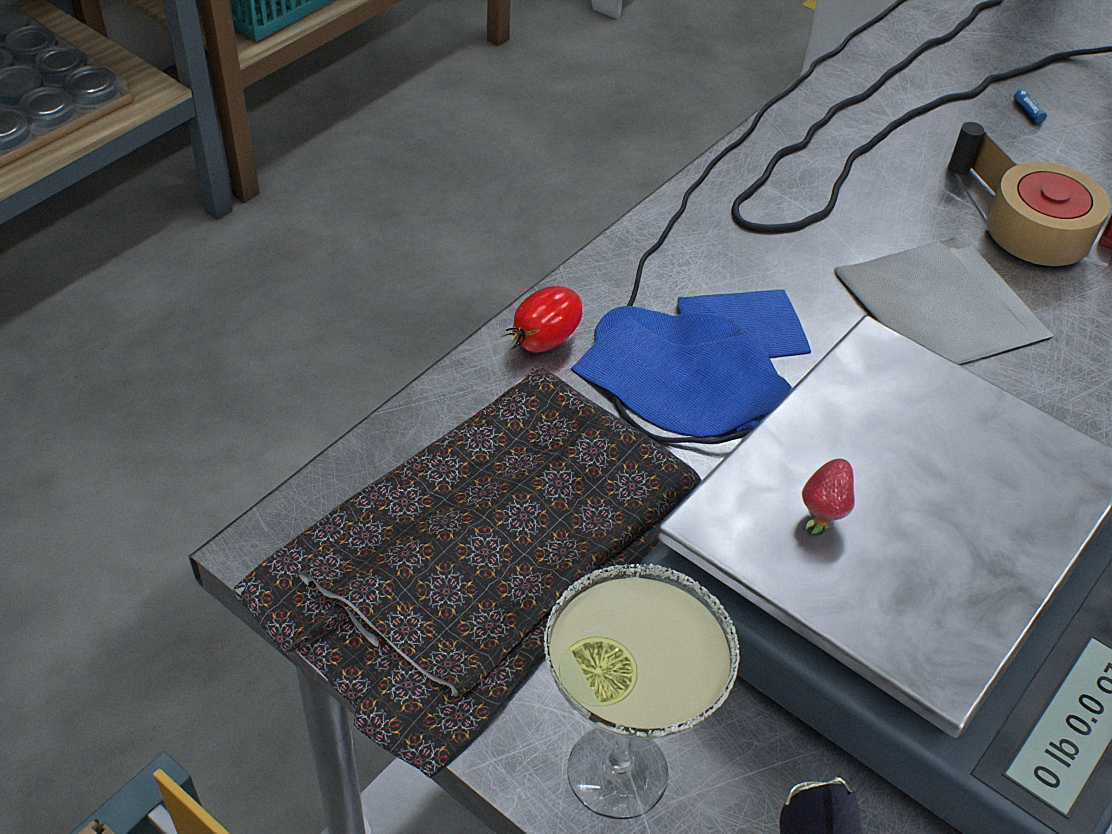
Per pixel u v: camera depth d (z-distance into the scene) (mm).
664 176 2663
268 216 2522
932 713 850
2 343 2266
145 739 1785
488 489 1070
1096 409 1183
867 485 969
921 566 922
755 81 2904
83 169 2185
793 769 933
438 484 1078
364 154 2665
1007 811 846
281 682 1853
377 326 2337
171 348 2277
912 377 1046
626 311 1229
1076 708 896
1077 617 946
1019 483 978
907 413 1020
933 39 1569
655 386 1171
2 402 2176
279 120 2727
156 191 2556
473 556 1019
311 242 2478
